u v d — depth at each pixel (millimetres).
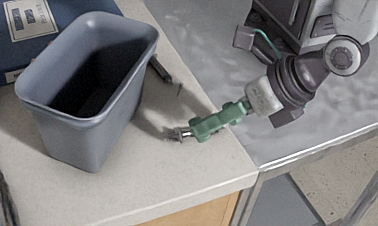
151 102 710
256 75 858
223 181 609
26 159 587
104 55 672
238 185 629
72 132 521
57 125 524
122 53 658
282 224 1295
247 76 852
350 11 456
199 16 993
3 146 597
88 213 538
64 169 585
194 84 757
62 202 544
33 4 822
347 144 796
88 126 490
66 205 542
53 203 540
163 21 960
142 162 616
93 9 830
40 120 530
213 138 668
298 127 763
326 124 777
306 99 523
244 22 921
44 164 586
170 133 665
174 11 997
